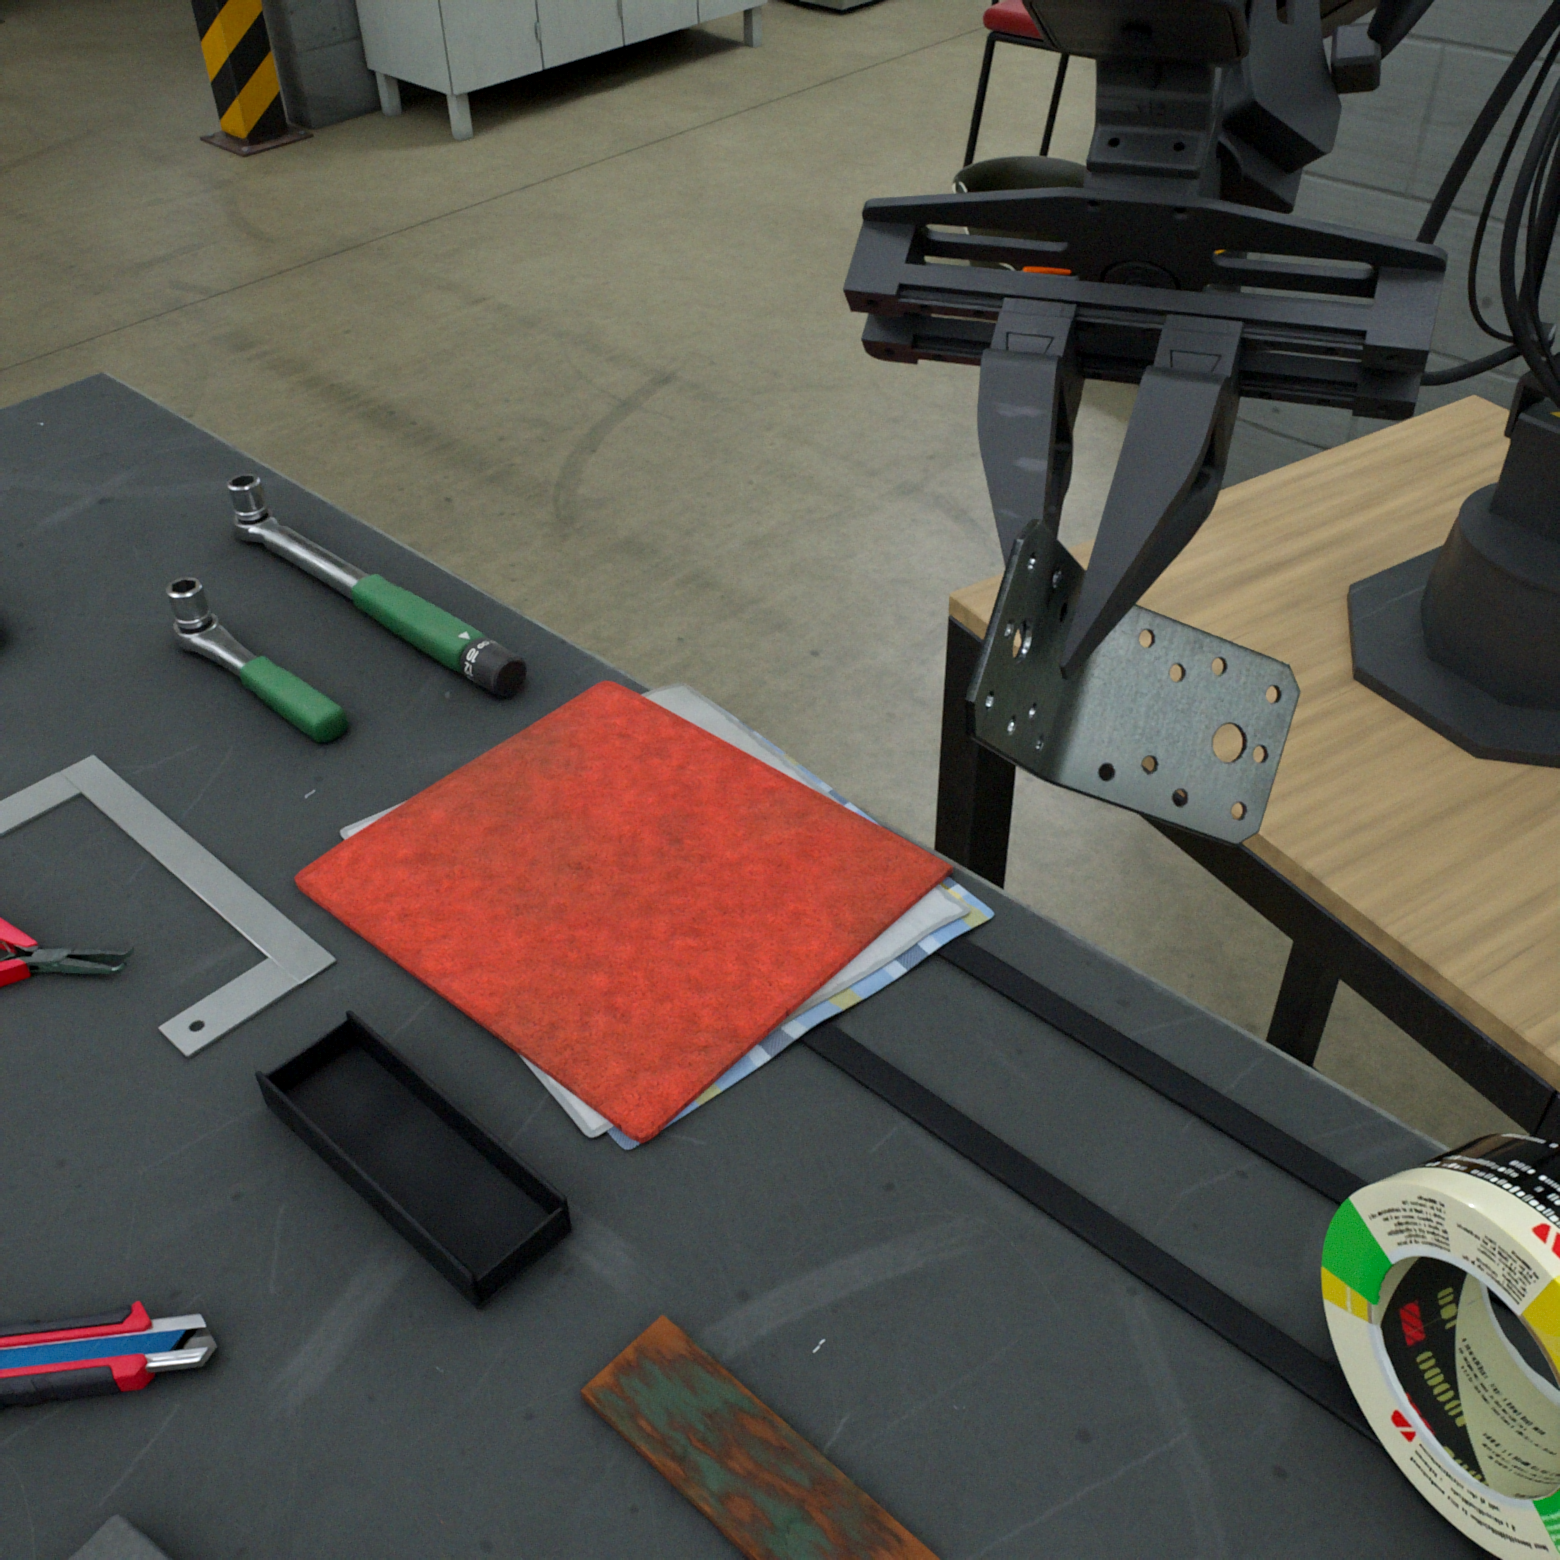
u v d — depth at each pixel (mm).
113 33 5096
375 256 3609
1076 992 697
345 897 744
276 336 3281
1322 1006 1513
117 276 3541
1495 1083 706
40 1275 595
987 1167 623
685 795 795
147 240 3706
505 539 2643
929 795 2118
